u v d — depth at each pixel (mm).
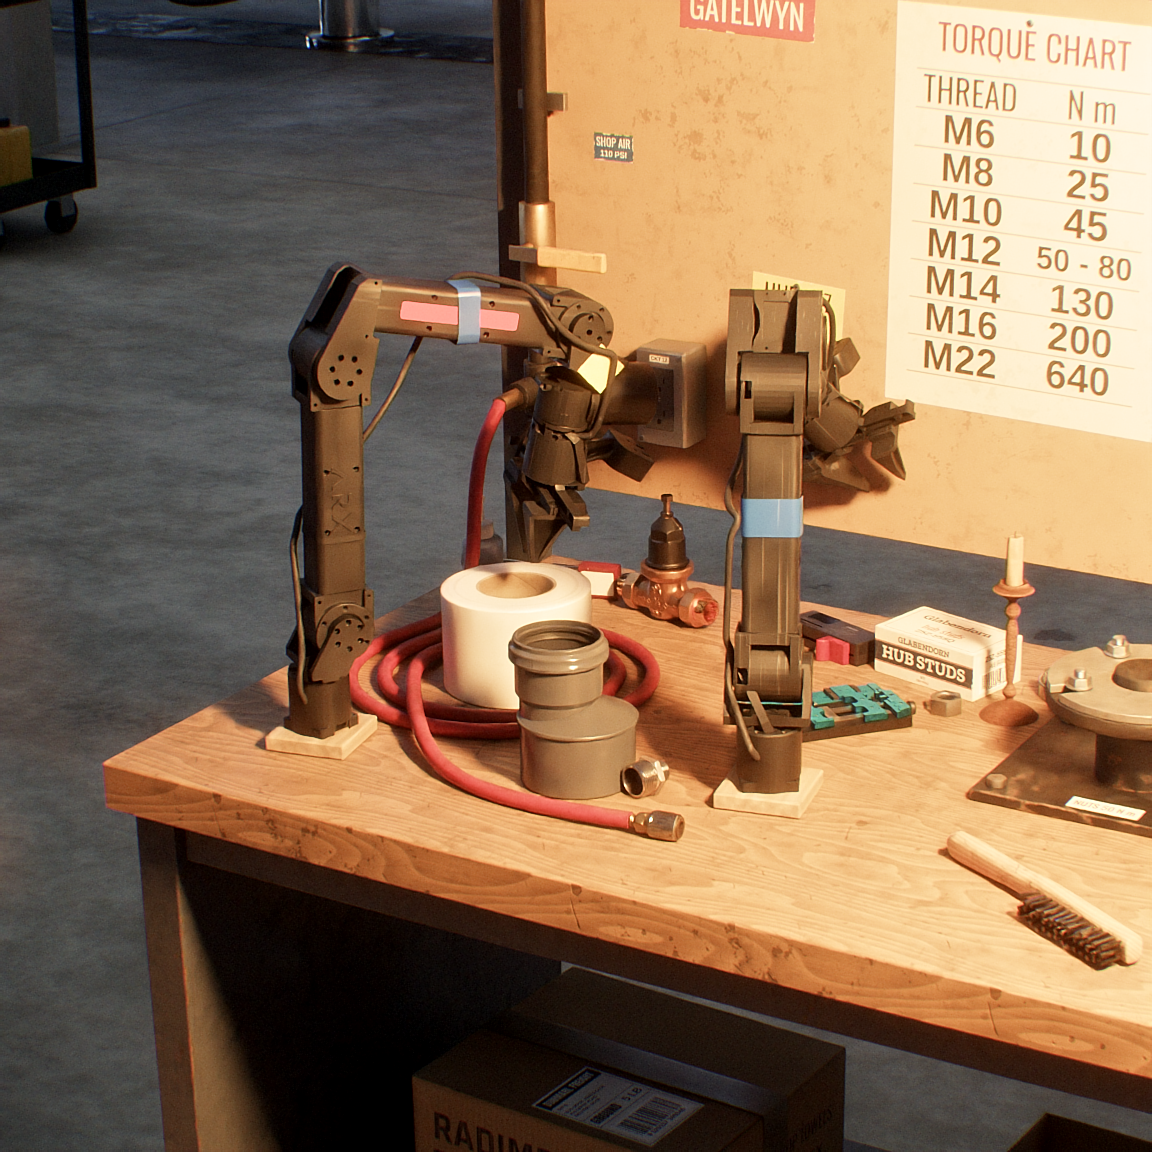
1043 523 2938
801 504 2589
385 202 9378
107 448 6761
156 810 2734
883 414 2903
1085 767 2674
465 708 2833
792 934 2383
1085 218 2812
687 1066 2999
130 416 7018
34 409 7096
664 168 3052
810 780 2648
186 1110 2870
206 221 9157
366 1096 3135
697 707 2866
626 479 3198
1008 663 2807
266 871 2722
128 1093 3857
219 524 6200
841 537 6050
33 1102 3833
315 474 2690
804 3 2905
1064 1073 2311
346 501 2706
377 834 2591
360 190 9573
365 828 2600
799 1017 2437
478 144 10317
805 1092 2969
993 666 2879
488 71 11865
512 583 2945
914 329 2950
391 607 5683
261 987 2927
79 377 7375
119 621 5630
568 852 2545
